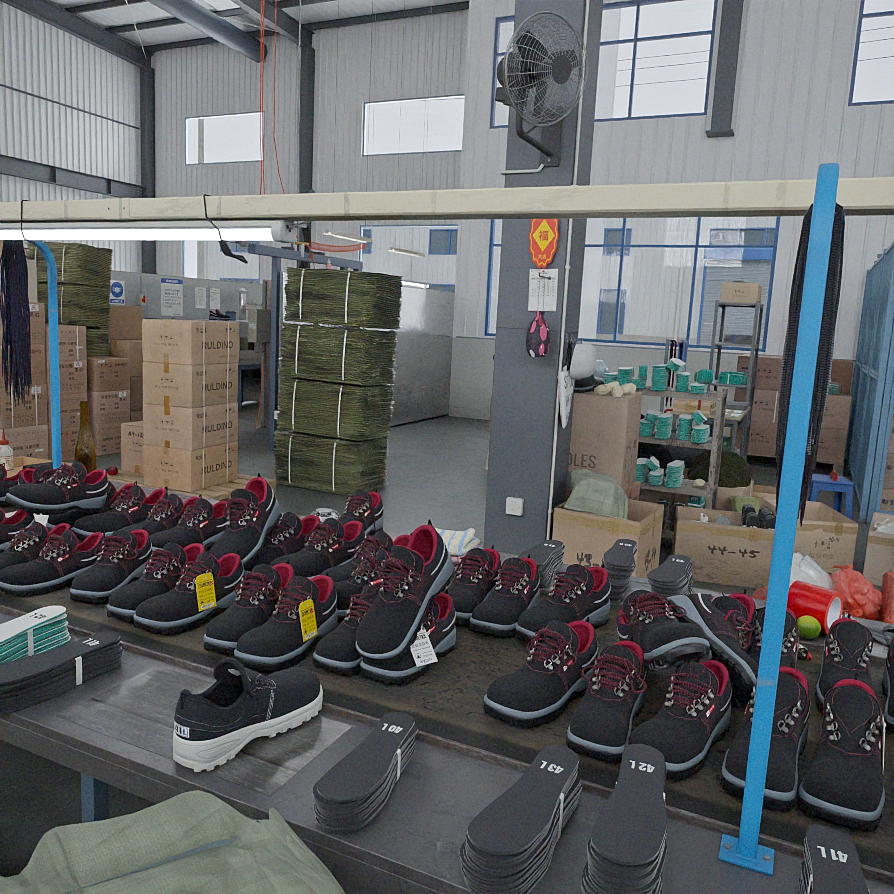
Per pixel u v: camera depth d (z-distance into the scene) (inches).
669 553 202.90
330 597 68.19
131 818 35.35
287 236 79.26
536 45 124.73
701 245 397.32
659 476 200.68
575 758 46.24
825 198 37.54
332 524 83.91
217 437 228.58
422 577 61.43
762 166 379.97
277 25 778.29
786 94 371.90
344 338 243.45
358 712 55.06
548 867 40.98
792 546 39.40
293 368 252.75
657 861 36.83
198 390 218.25
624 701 53.55
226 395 230.93
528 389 157.41
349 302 241.90
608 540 148.23
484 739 53.19
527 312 155.61
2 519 85.09
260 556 81.18
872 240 363.62
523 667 57.80
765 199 58.33
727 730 55.61
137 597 69.21
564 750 47.05
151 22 844.88
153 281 402.86
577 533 151.17
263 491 85.73
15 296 107.11
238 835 37.24
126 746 50.23
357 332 241.80
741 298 307.56
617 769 50.37
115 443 300.53
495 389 160.51
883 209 55.71
